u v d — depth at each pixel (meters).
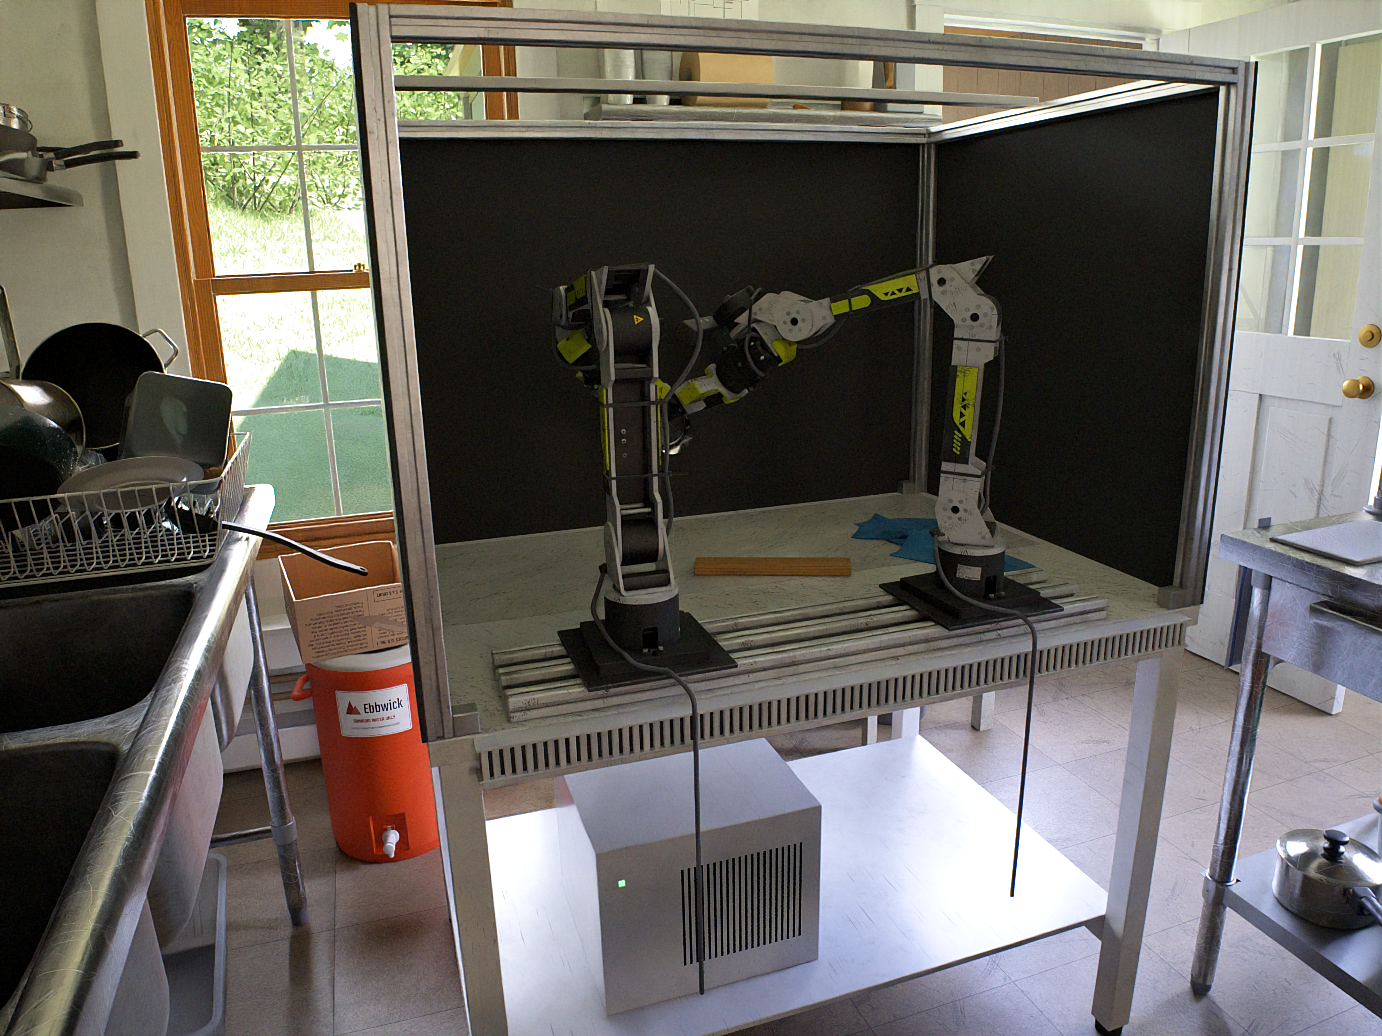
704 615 1.397
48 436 1.243
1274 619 1.407
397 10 0.864
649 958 1.379
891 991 1.715
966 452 1.266
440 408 1.726
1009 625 1.289
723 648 1.189
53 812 0.869
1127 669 3.012
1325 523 1.519
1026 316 1.688
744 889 1.403
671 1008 1.393
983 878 1.666
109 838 0.658
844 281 1.919
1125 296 1.455
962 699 2.853
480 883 1.117
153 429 1.356
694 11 2.455
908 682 1.197
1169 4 2.895
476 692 1.165
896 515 1.894
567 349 1.347
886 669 1.205
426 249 1.653
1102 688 2.888
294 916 1.912
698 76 2.333
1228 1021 1.596
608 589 1.167
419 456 0.968
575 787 1.477
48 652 1.250
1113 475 1.523
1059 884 1.639
